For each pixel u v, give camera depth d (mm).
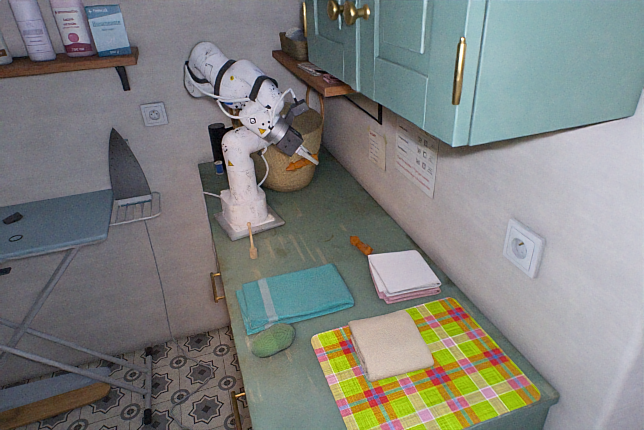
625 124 566
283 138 1116
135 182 1501
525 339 845
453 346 882
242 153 1208
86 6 1305
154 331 2098
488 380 808
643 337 613
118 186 1489
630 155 568
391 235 1249
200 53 1124
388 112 1218
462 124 474
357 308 994
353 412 764
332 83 1142
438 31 467
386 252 1178
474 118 475
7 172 1575
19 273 1759
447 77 468
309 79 1222
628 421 730
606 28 475
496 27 432
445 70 469
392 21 563
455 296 1014
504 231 840
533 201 750
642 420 747
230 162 1220
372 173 1420
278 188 1503
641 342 618
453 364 843
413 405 770
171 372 1989
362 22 644
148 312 2037
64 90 1512
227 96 1106
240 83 1087
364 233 1264
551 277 746
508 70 460
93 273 1859
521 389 789
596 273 656
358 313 980
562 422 793
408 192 1198
